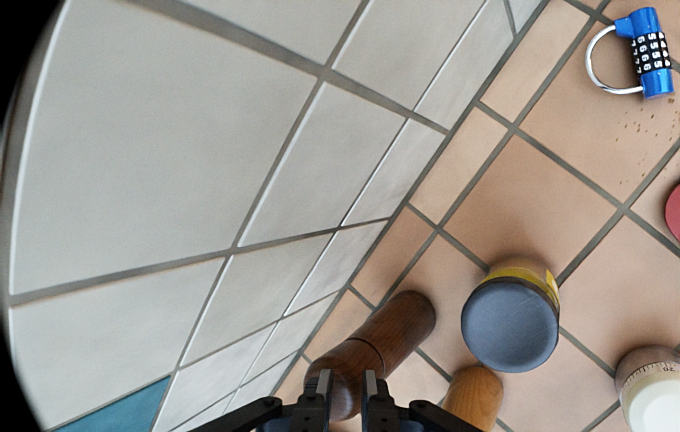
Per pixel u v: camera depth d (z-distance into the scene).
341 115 0.174
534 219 0.310
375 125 0.208
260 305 0.247
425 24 0.178
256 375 0.349
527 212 0.312
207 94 0.108
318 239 0.252
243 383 0.332
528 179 0.308
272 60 0.120
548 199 0.304
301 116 0.154
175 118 0.104
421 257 0.353
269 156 0.153
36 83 0.066
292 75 0.132
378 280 0.374
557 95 0.291
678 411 0.228
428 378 0.366
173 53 0.090
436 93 0.245
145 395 0.195
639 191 0.278
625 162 0.279
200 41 0.094
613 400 0.302
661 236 0.276
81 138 0.084
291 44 0.121
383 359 0.253
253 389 0.374
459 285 0.342
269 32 0.111
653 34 0.238
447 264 0.344
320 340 0.412
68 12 0.062
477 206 0.327
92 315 0.124
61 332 0.115
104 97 0.082
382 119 0.210
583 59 0.280
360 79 0.167
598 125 0.283
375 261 0.373
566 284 0.306
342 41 0.142
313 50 0.131
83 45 0.070
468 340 0.245
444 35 0.200
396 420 0.137
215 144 0.124
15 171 0.073
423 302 0.340
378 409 0.156
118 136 0.092
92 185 0.095
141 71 0.086
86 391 0.146
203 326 0.202
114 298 0.129
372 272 0.376
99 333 0.133
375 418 0.138
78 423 0.154
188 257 0.154
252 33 0.107
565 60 0.287
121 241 0.116
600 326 0.300
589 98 0.283
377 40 0.157
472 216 0.330
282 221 0.196
